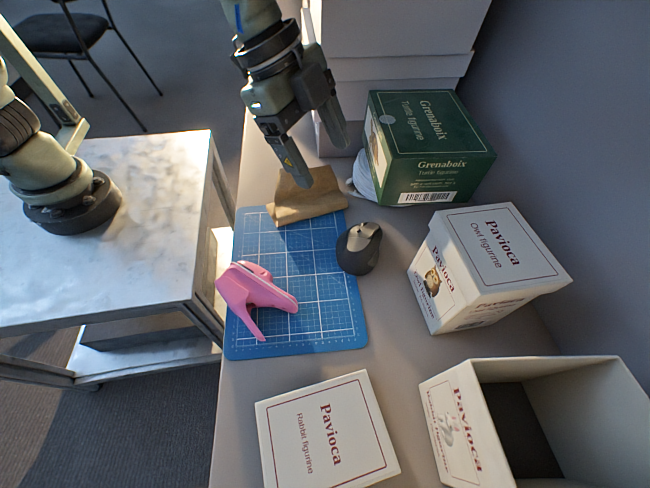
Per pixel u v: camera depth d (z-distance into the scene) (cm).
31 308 51.8
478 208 36.9
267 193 60.0
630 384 25.9
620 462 27.3
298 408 34.5
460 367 27.7
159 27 288.9
